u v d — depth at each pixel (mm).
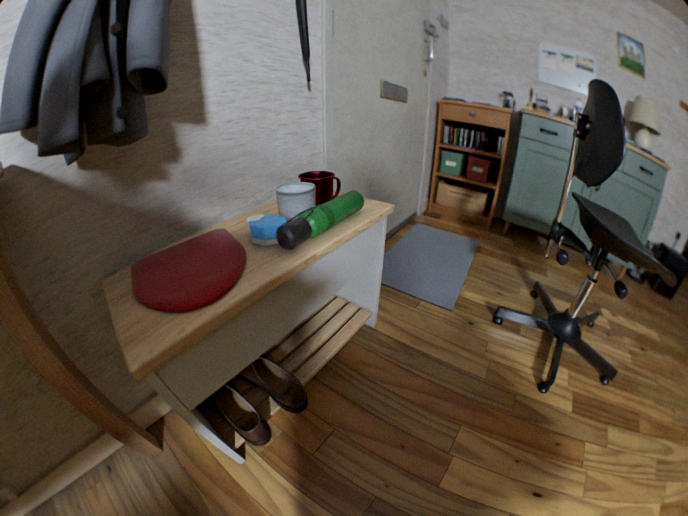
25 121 99
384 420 573
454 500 366
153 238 432
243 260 387
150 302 289
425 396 627
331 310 831
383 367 722
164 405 519
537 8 790
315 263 462
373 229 612
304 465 467
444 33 1247
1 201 130
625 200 841
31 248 206
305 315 489
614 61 629
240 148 536
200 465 427
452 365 711
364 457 487
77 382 247
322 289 510
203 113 425
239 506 357
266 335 409
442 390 639
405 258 1249
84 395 258
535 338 763
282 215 510
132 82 211
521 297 971
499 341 775
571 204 1110
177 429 498
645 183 702
